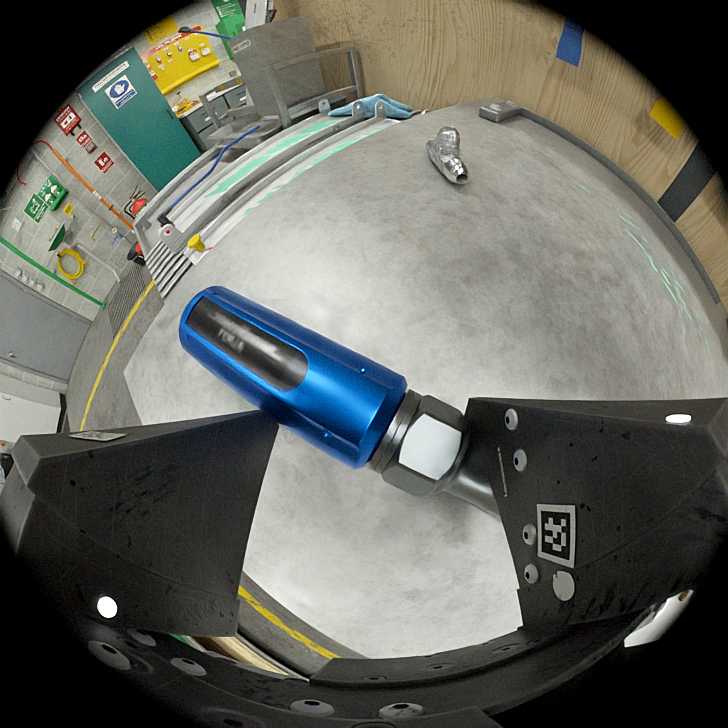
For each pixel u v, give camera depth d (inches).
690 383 3.36
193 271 6.38
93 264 48.27
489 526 3.88
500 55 5.26
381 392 3.15
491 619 3.10
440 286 5.25
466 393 4.63
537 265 5.15
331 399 3.11
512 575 3.43
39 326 31.99
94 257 45.95
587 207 5.59
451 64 8.53
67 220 26.48
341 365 3.32
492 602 3.28
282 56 7.92
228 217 11.90
